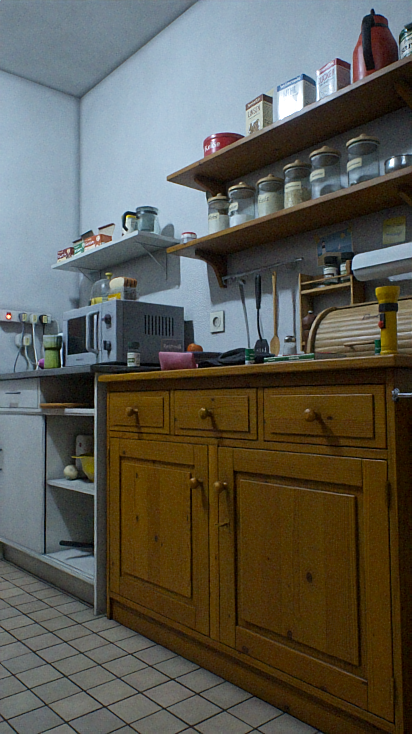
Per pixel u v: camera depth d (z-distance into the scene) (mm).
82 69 2988
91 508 2615
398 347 1389
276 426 1448
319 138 1915
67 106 3227
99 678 1602
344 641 1284
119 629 1943
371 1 1814
